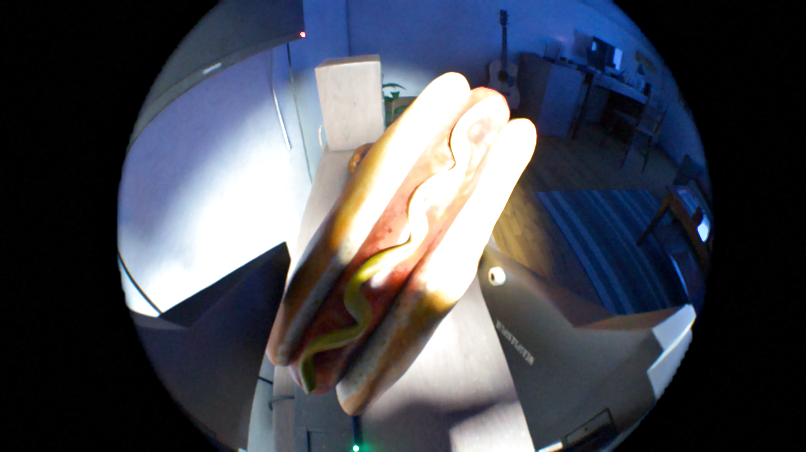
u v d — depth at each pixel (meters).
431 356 0.356
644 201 1.499
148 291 0.157
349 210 0.083
